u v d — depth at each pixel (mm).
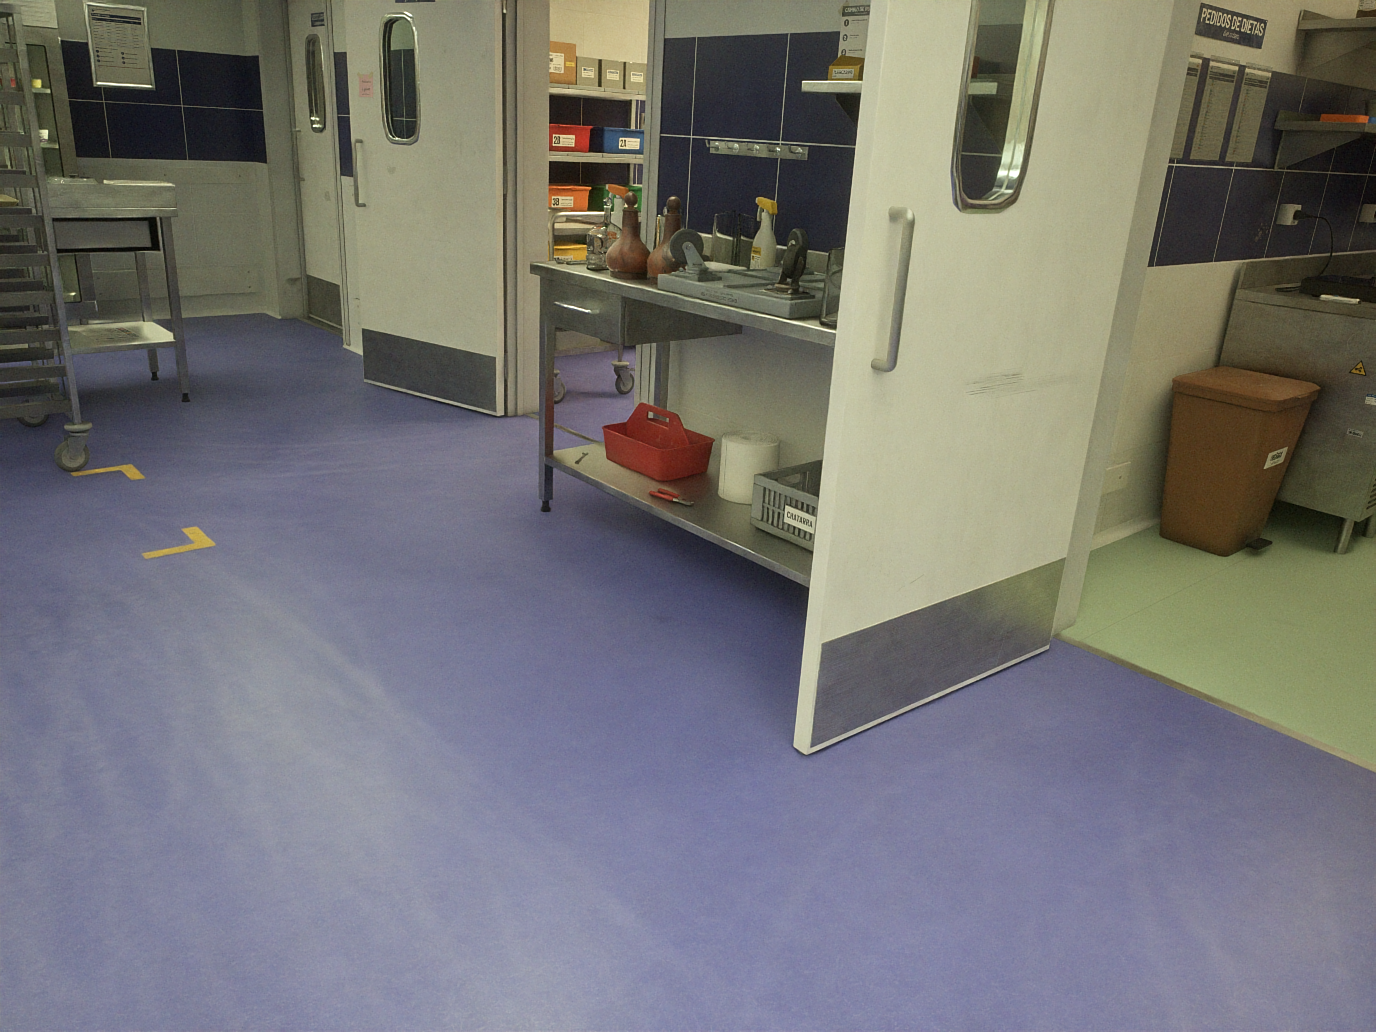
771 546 3051
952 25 1980
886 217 2026
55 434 4416
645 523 3796
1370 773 2481
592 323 3363
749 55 3469
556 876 1987
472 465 4325
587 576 3320
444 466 4292
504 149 4665
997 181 2273
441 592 3150
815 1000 1735
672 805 2216
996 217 2239
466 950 1797
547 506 3851
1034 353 2485
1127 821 2249
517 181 4718
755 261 3407
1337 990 1819
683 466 3594
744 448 3324
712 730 2503
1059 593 3013
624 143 6285
